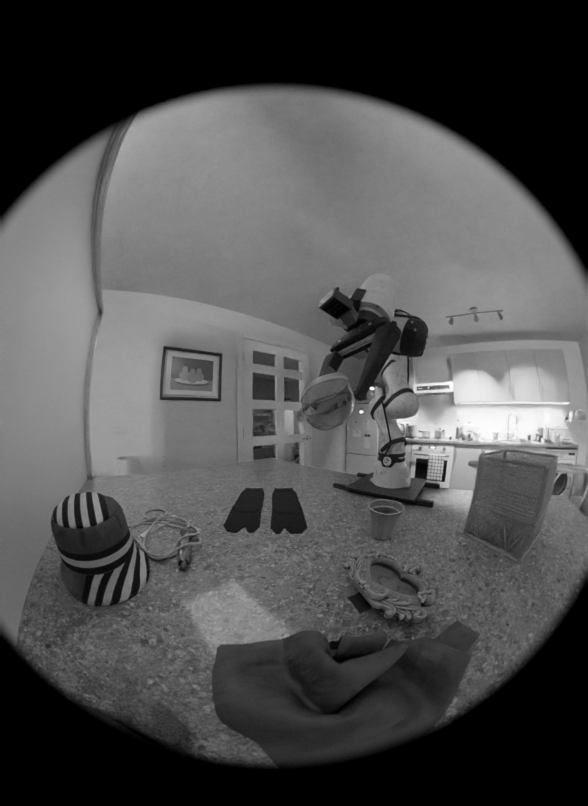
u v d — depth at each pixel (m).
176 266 1.053
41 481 0.262
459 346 2.048
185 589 0.251
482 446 1.557
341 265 1.130
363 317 0.284
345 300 0.271
